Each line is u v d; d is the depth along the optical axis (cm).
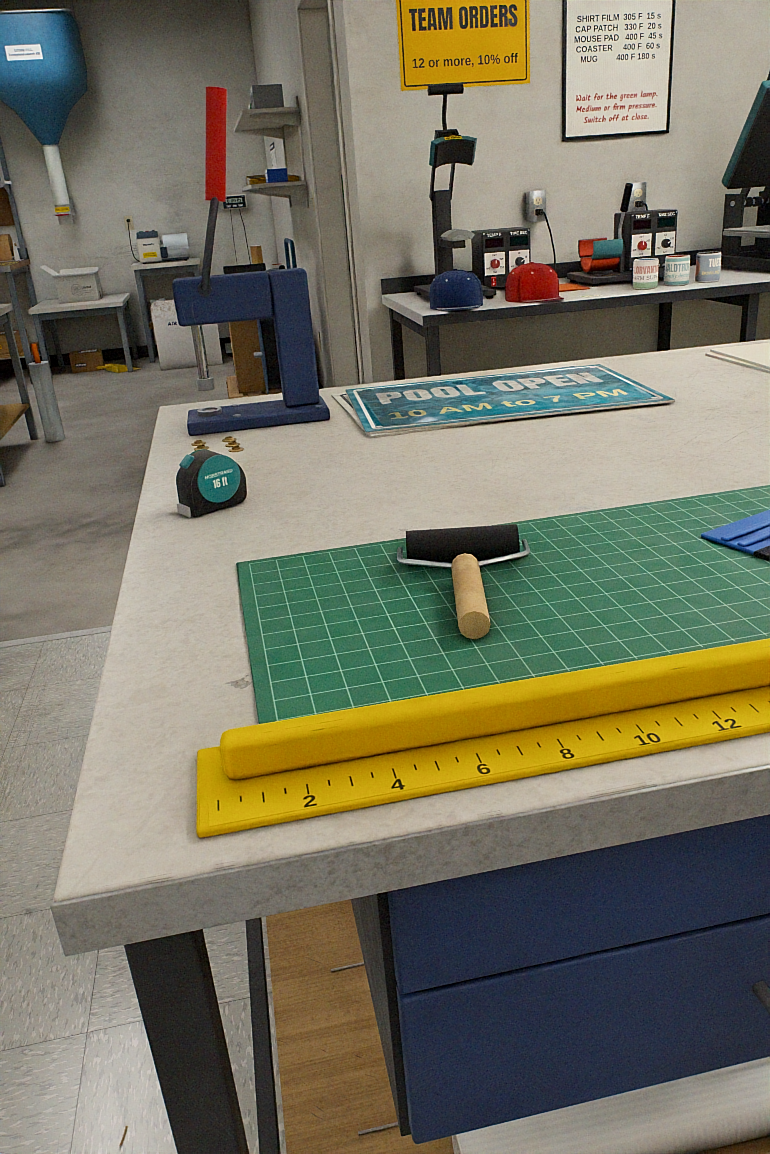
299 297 129.3
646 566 75.9
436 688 59.8
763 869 55.4
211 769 52.5
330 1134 106.6
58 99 651.8
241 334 541.0
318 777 51.1
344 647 66.1
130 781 53.0
